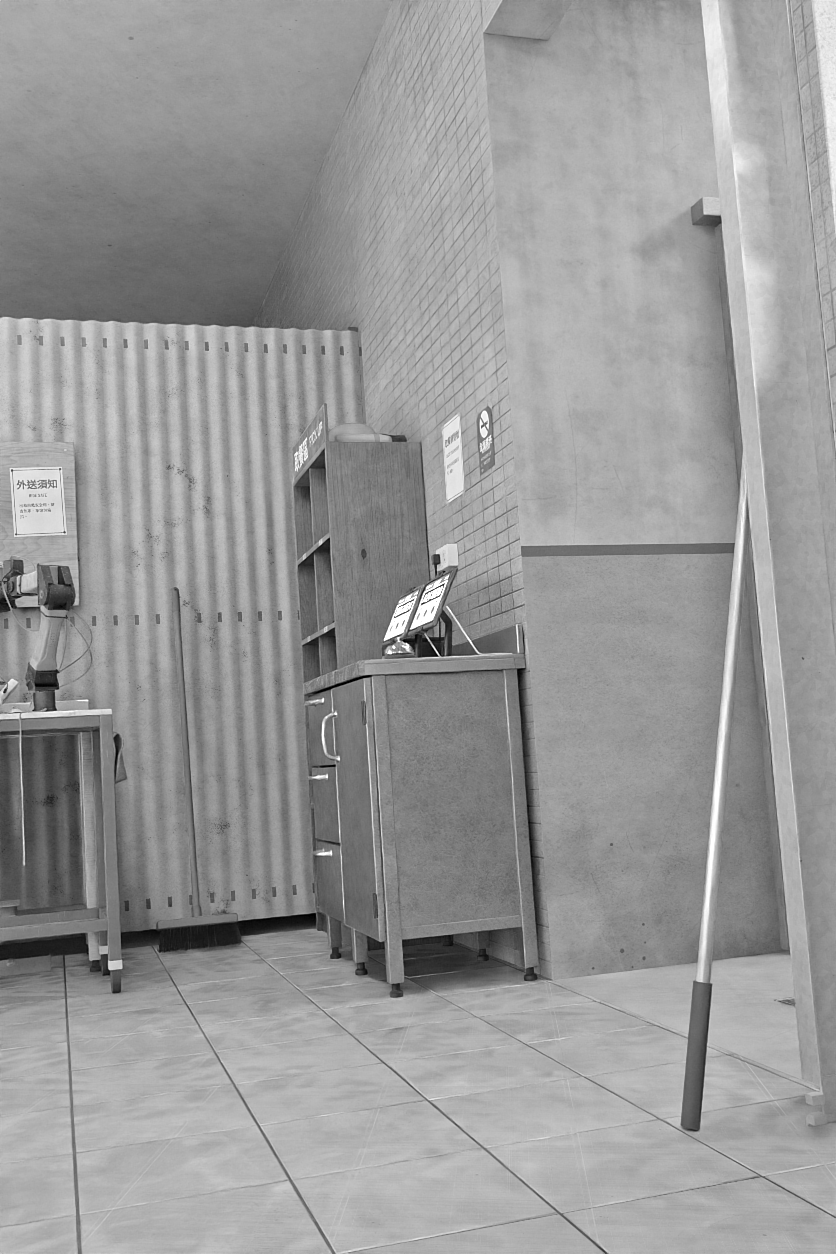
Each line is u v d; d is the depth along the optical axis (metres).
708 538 3.510
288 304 6.340
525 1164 1.805
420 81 4.069
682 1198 1.631
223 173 5.529
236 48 4.577
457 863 3.225
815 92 2.021
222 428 4.712
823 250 2.014
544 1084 2.228
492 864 3.251
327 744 3.650
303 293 5.973
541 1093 2.171
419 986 3.260
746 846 3.430
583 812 3.303
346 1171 1.825
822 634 2.004
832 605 2.010
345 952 3.926
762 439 2.015
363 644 4.043
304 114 5.073
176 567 4.613
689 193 3.628
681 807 3.387
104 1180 1.858
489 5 3.437
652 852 3.347
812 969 1.927
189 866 4.499
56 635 3.619
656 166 3.607
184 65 4.665
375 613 4.067
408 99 4.205
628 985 3.089
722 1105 2.031
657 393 3.519
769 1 2.123
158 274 6.600
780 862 3.393
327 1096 2.243
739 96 2.082
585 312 3.483
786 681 1.974
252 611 4.663
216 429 4.709
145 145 5.239
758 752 3.475
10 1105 2.324
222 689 4.608
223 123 5.102
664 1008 2.796
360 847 3.295
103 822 3.505
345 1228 1.602
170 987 3.495
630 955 3.293
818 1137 1.839
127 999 3.351
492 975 3.353
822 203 2.013
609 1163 1.785
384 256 4.559
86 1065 2.608
